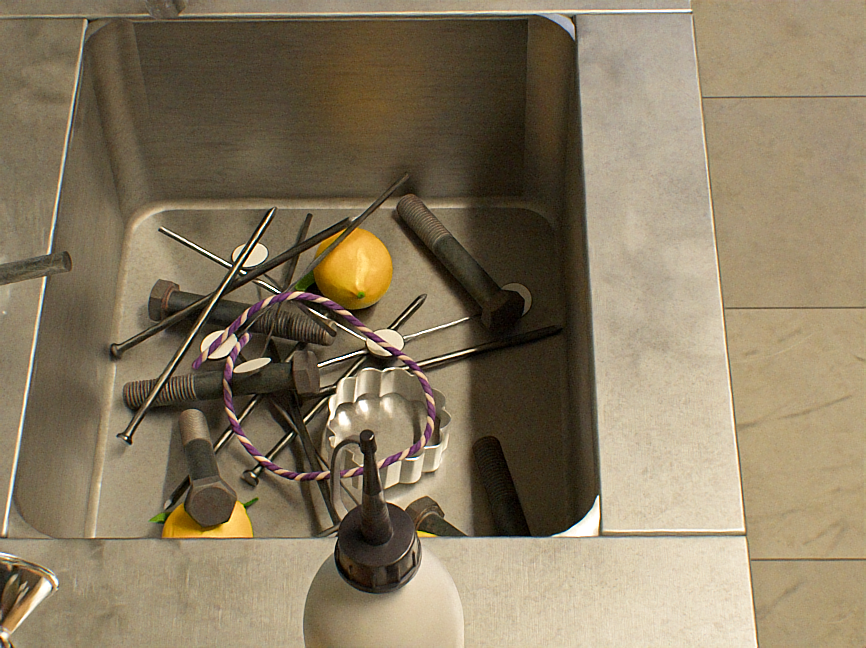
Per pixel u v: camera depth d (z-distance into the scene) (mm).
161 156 1434
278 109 1394
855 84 2489
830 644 2017
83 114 1303
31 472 1142
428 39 1339
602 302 1173
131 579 1065
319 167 1442
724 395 1131
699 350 1150
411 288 1422
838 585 2058
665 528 1078
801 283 2299
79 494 1283
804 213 2363
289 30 1334
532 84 1372
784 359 2234
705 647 1034
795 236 2342
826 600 2047
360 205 1469
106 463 1336
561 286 1418
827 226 2350
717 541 1073
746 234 2345
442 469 1328
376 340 1360
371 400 1363
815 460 2151
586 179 1231
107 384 1373
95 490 1322
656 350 1151
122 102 1382
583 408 1200
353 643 890
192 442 1293
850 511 2112
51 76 1294
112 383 1375
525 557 1069
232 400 1365
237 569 1068
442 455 1335
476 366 1379
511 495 1293
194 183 1457
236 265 1368
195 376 1345
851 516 2108
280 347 1392
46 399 1184
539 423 1349
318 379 1343
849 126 2446
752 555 2081
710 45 2535
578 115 1266
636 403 1129
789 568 2071
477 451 1319
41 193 1233
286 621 1048
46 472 1183
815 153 2420
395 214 1464
